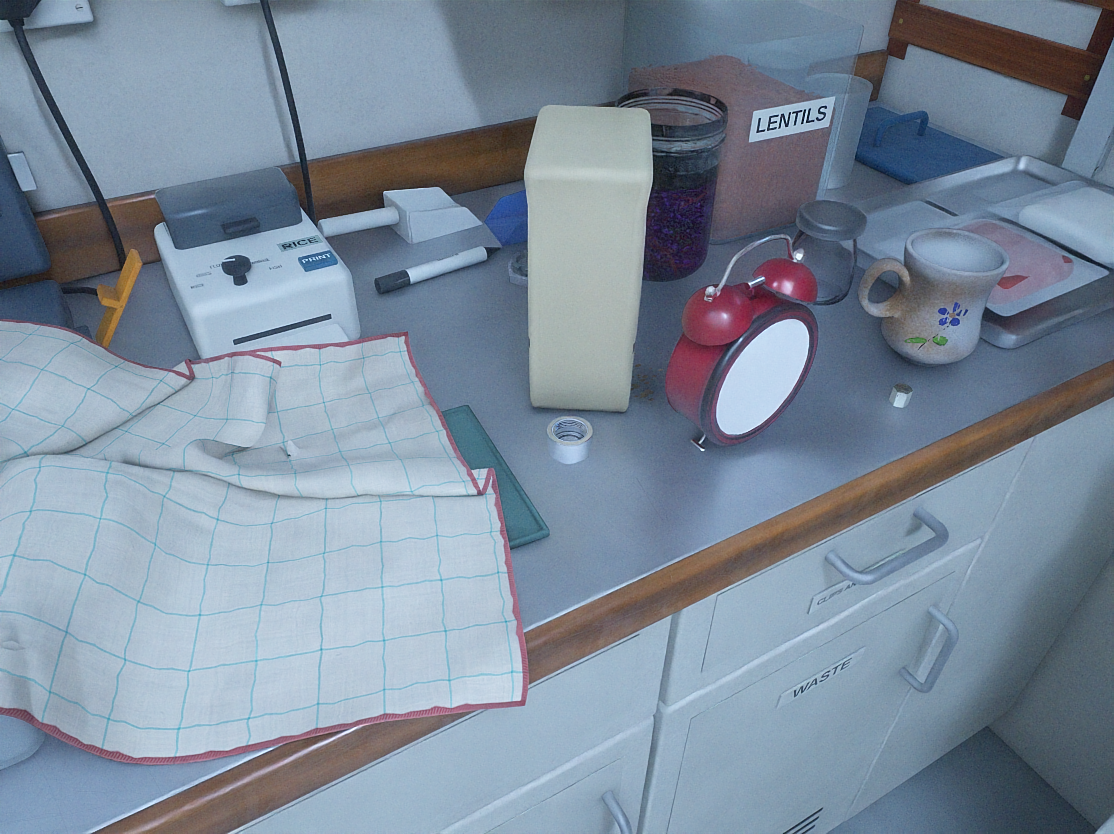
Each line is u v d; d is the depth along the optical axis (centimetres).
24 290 70.6
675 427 64.4
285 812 48.5
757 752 84.7
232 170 83.7
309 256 68.4
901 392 65.7
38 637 41.7
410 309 77.2
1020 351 72.8
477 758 56.3
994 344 73.1
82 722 41.6
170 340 73.0
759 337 55.8
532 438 63.3
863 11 113.6
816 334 60.0
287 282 66.3
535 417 65.2
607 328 59.8
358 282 80.9
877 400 67.3
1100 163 98.3
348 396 66.8
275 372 63.8
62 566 45.1
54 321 67.0
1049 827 130.4
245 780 42.2
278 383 64.6
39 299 69.5
